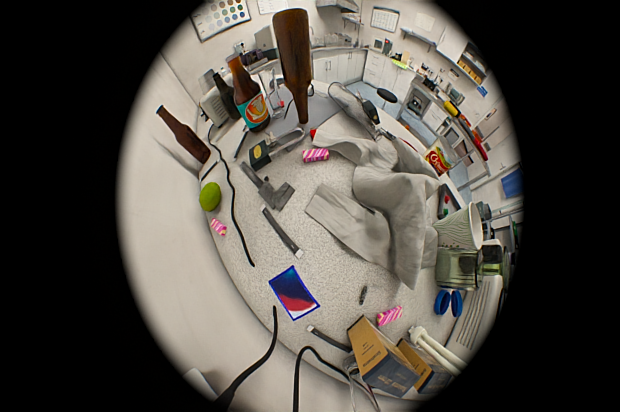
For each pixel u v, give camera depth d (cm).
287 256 17.3
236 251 17.3
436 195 19.5
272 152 21.8
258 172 22.3
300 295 15.2
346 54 124.2
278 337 12.1
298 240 18.1
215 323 6.4
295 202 20.0
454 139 124.3
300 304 14.6
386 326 12.0
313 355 10.9
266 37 50.7
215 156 25.7
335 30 104.1
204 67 39.0
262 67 68.2
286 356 9.9
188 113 32.2
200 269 10.3
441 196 18.5
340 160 22.4
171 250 6.3
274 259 17.1
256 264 16.7
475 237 6.8
